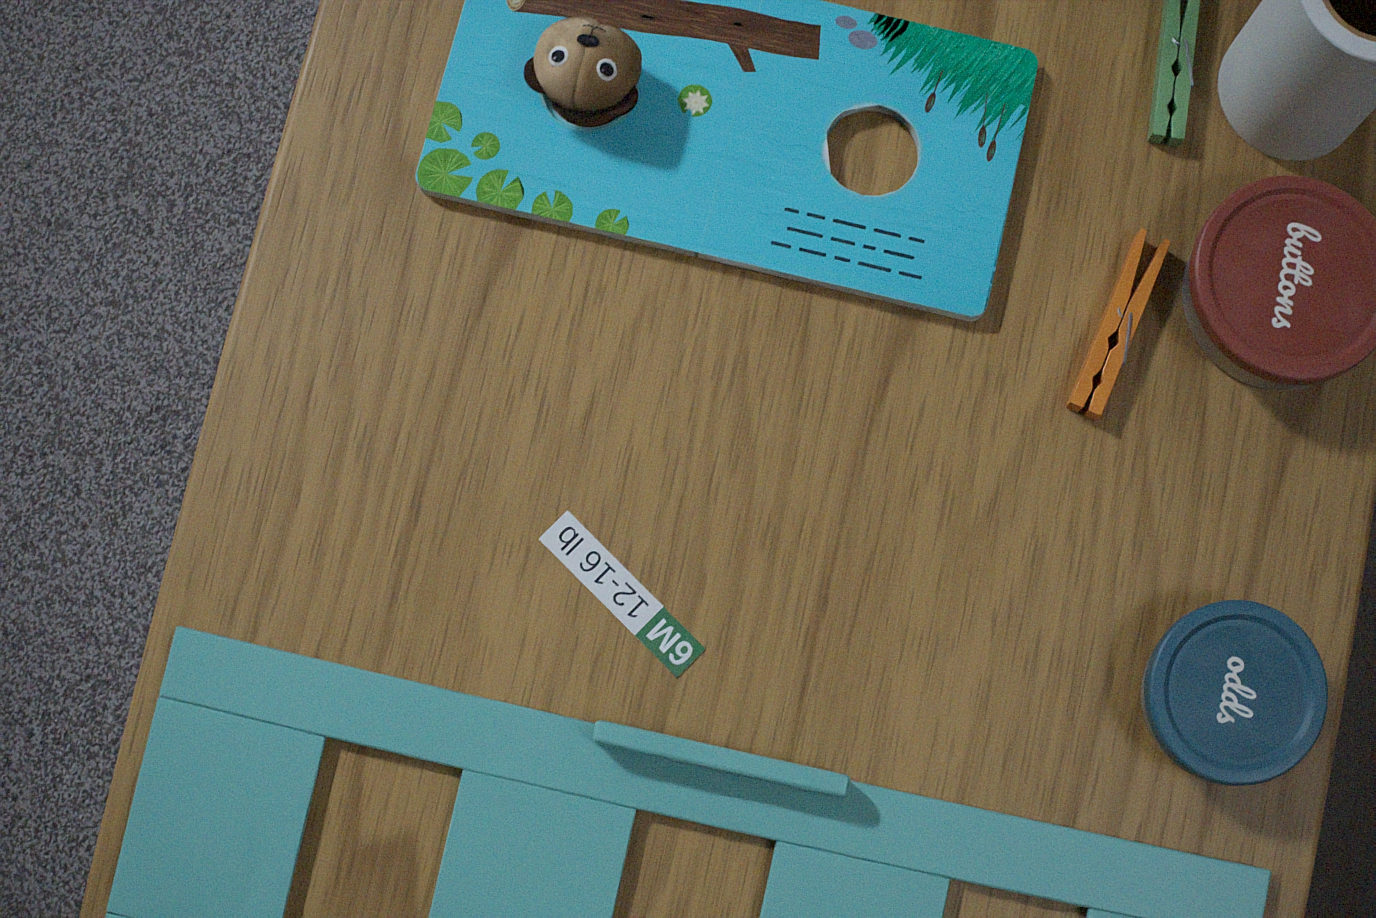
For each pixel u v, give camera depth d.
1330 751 0.681
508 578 0.690
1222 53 0.725
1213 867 0.667
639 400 0.701
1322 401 0.702
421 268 0.709
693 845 0.674
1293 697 0.659
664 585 0.690
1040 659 0.686
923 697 0.683
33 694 1.417
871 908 0.664
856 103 0.713
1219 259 0.681
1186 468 0.698
